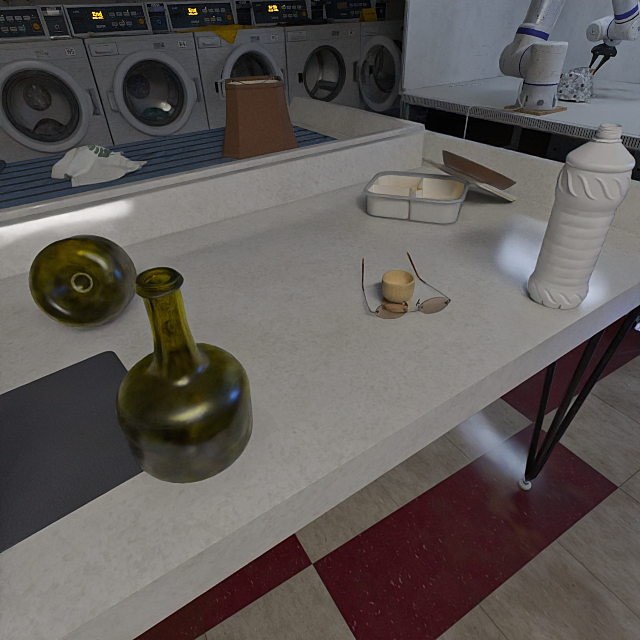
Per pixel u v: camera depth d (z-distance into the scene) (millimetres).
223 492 436
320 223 965
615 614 1070
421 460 1445
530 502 1314
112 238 892
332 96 3686
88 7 3053
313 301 712
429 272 777
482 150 1131
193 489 440
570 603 1093
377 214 977
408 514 1295
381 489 1364
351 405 526
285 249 867
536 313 667
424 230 919
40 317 698
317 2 3706
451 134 4920
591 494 1329
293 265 813
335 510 1312
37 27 2941
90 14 3066
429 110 5148
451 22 2836
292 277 777
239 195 1016
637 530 1236
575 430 1526
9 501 433
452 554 1198
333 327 653
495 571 1159
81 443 488
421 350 604
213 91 3181
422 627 1060
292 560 1198
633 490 1335
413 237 893
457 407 549
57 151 2836
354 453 469
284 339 633
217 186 991
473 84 3002
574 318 653
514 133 3621
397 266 798
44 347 635
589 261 624
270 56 3198
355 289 738
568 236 611
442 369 572
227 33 3035
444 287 735
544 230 902
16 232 814
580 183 569
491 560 1182
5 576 377
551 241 635
